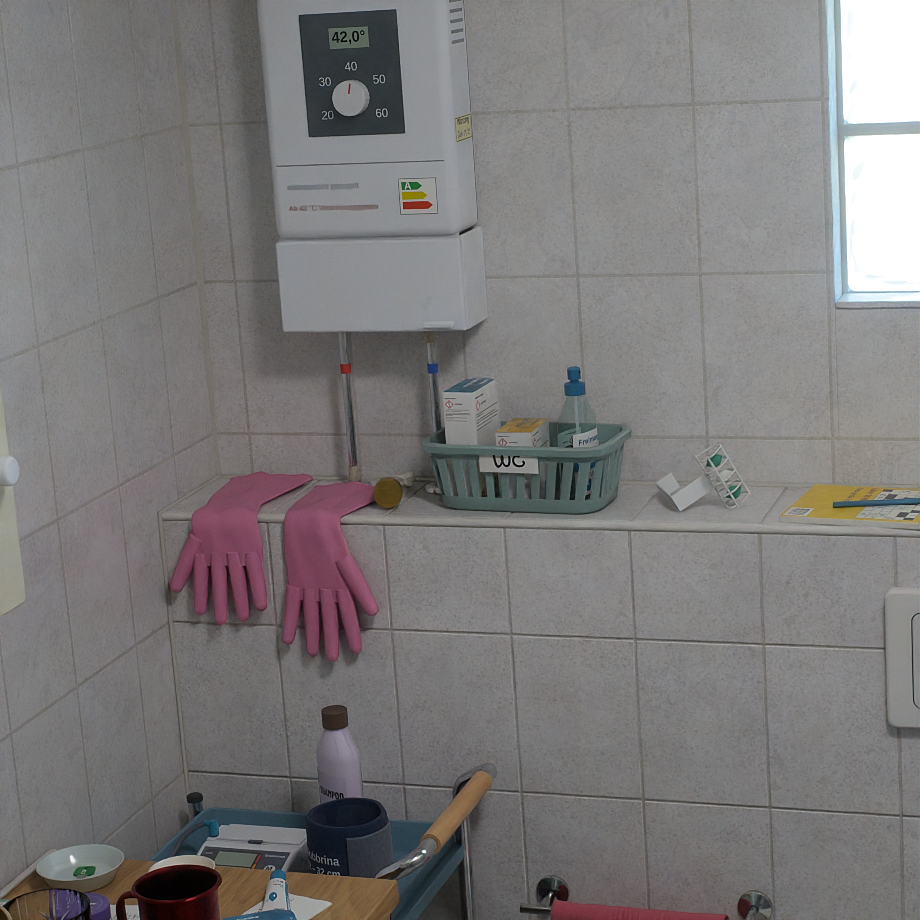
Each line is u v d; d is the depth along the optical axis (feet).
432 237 8.728
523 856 8.902
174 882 7.353
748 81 8.452
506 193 8.868
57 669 8.277
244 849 8.738
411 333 9.144
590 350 8.916
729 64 8.460
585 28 8.603
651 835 8.698
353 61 8.612
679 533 8.357
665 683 8.523
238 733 9.185
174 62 9.147
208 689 9.179
